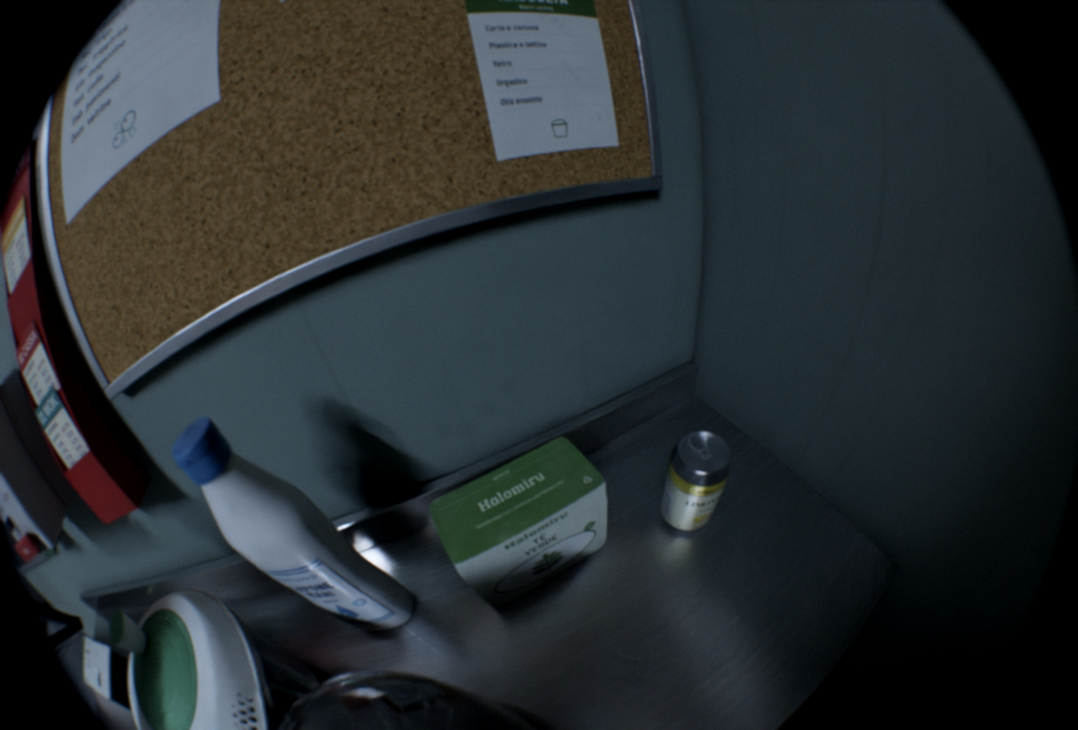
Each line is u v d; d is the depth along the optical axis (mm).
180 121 106
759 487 367
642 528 364
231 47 95
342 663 250
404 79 184
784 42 163
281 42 118
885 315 217
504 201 269
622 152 291
